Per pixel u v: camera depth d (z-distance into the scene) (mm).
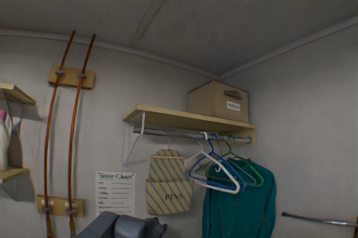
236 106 808
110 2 512
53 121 627
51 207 520
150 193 526
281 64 718
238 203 722
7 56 502
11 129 505
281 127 699
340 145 421
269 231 538
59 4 461
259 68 855
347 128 402
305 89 593
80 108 703
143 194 798
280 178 653
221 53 880
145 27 685
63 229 554
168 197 545
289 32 584
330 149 459
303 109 598
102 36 739
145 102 876
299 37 594
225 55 896
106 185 711
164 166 627
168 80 965
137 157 814
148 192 531
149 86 900
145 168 826
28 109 563
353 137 374
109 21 628
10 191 453
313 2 372
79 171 659
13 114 517
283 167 652
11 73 518
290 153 632
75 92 697
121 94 816
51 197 548
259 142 809
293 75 653
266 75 808
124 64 841
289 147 643
